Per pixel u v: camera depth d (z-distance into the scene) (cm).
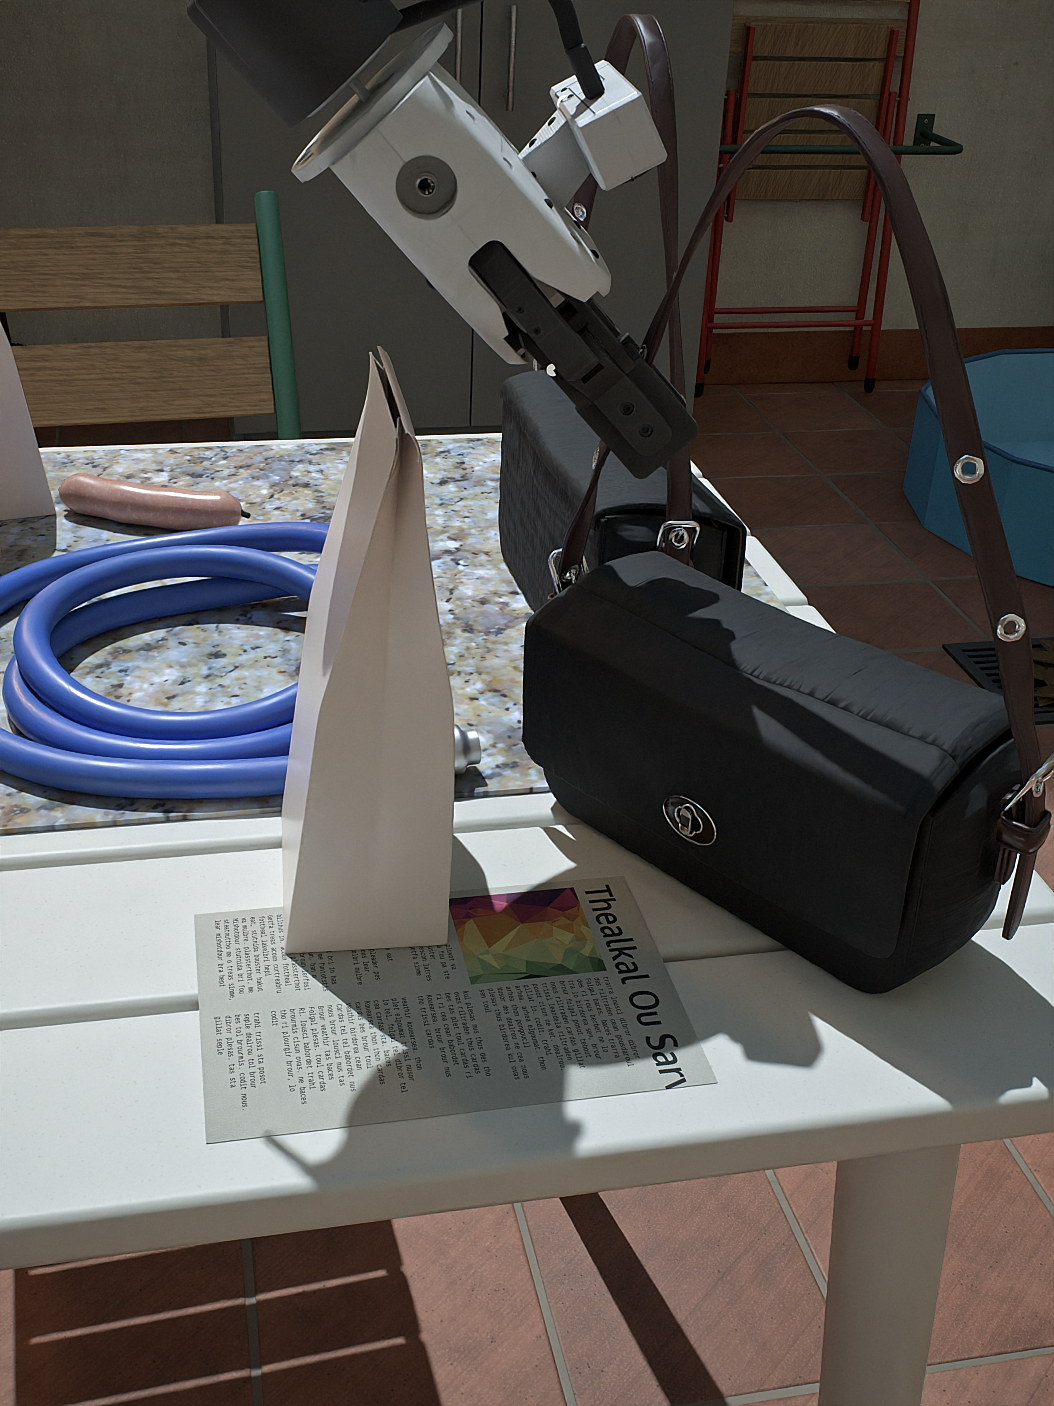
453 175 54.2
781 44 320.7
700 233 56.1
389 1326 132.3
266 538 88.2
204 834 67.5
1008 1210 146.4
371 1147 52.1
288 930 60.1
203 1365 128.3
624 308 297.6
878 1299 66.9
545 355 58.6
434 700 56.3
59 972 59.2
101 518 95.9
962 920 57.7
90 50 298.8
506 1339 131.7
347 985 59.2
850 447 325.9
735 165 53.8
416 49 55.5
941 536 285.0
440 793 58.0
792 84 325.4
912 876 55.8
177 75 304.0
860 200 344.7
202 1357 128.9
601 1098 54.6
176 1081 54.5
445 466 106.0
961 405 51.2
